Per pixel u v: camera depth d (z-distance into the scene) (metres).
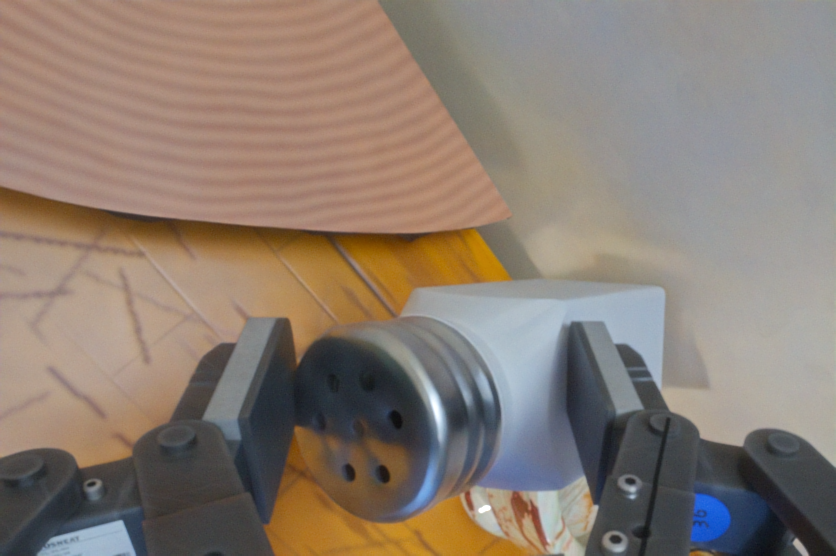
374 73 0.314
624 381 0.125
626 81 0.310
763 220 0.320
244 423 0.103
